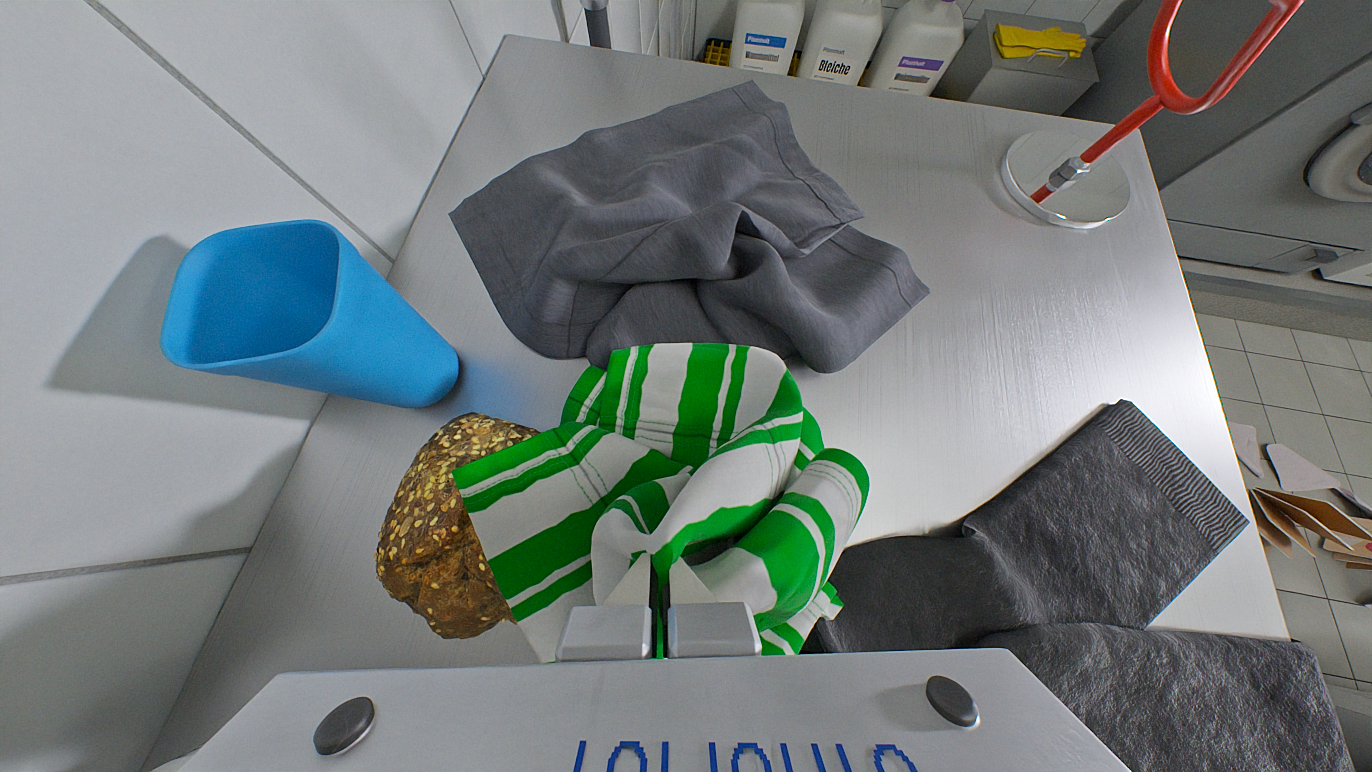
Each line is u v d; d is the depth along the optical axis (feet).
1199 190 3.197
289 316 0.571
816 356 0.709
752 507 0.434
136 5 0.435
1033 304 0.847
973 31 4.193
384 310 0.533
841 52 3.944
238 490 0.627
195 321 0.457
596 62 1.065
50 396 0.425
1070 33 3.874
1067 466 0.712
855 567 0.648
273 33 0.565
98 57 0.416
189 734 0.570
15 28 0.366
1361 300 3.810
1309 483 3.657
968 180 0.958
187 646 0.595
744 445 0.466
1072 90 3.835
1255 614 0.657
